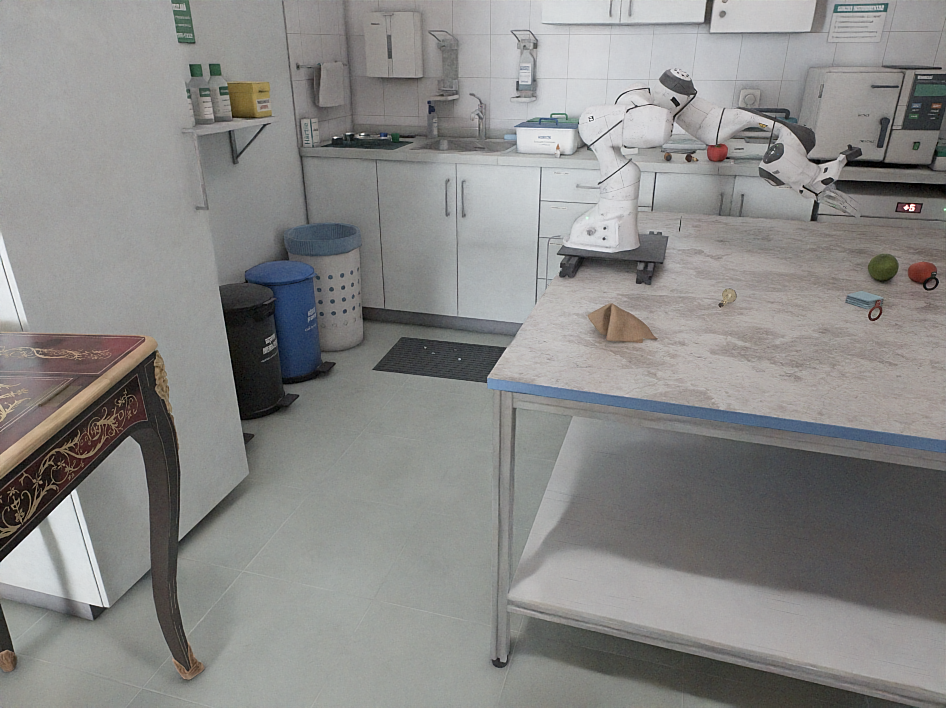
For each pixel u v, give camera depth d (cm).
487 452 251.0
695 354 142.4
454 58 355.8
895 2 296.8
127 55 159.1
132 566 179.9
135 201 166.3
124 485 173.7
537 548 168.4
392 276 349.9
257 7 291.5
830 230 237.2
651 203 300.2
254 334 261.3
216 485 211.0
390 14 343.1
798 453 207.8
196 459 200.1
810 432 117.8
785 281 186.3
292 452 251.0
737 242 223.1
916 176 267.6
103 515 168.1
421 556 200.0
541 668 164.3
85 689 159.3
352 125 384.7
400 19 344.2
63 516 164.0
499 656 164.0
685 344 147.2
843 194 195.5
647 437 216.1
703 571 161.2
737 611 149.9
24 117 136.3
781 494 188.8
